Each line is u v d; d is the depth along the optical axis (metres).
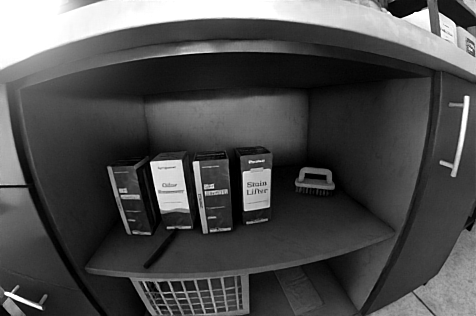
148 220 0.404
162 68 0.271
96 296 0.299
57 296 0.269
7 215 0.204
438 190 0.312
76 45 0.145
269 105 0.804
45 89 0.233
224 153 0.432
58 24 0.124
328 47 0.223
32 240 0.224
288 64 0.293
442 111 0.255
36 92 0.213
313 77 0.448
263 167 0.427
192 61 0.248
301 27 0.171
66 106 0.294
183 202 0.424
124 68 0.230
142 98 0.719
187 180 0.440
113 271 0.296
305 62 0.273
